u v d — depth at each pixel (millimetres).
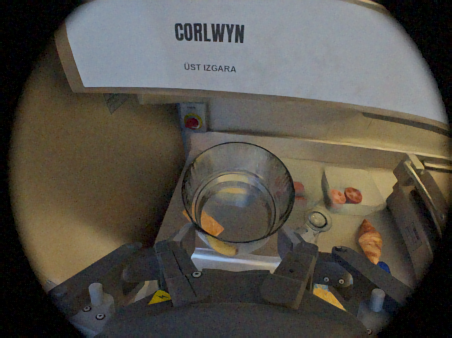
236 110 641
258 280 77
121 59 144
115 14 121
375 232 471
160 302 61
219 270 86
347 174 685
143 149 447
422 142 633
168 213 548
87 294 63
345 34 117
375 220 546
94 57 143
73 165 248
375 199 604
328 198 575
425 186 431
